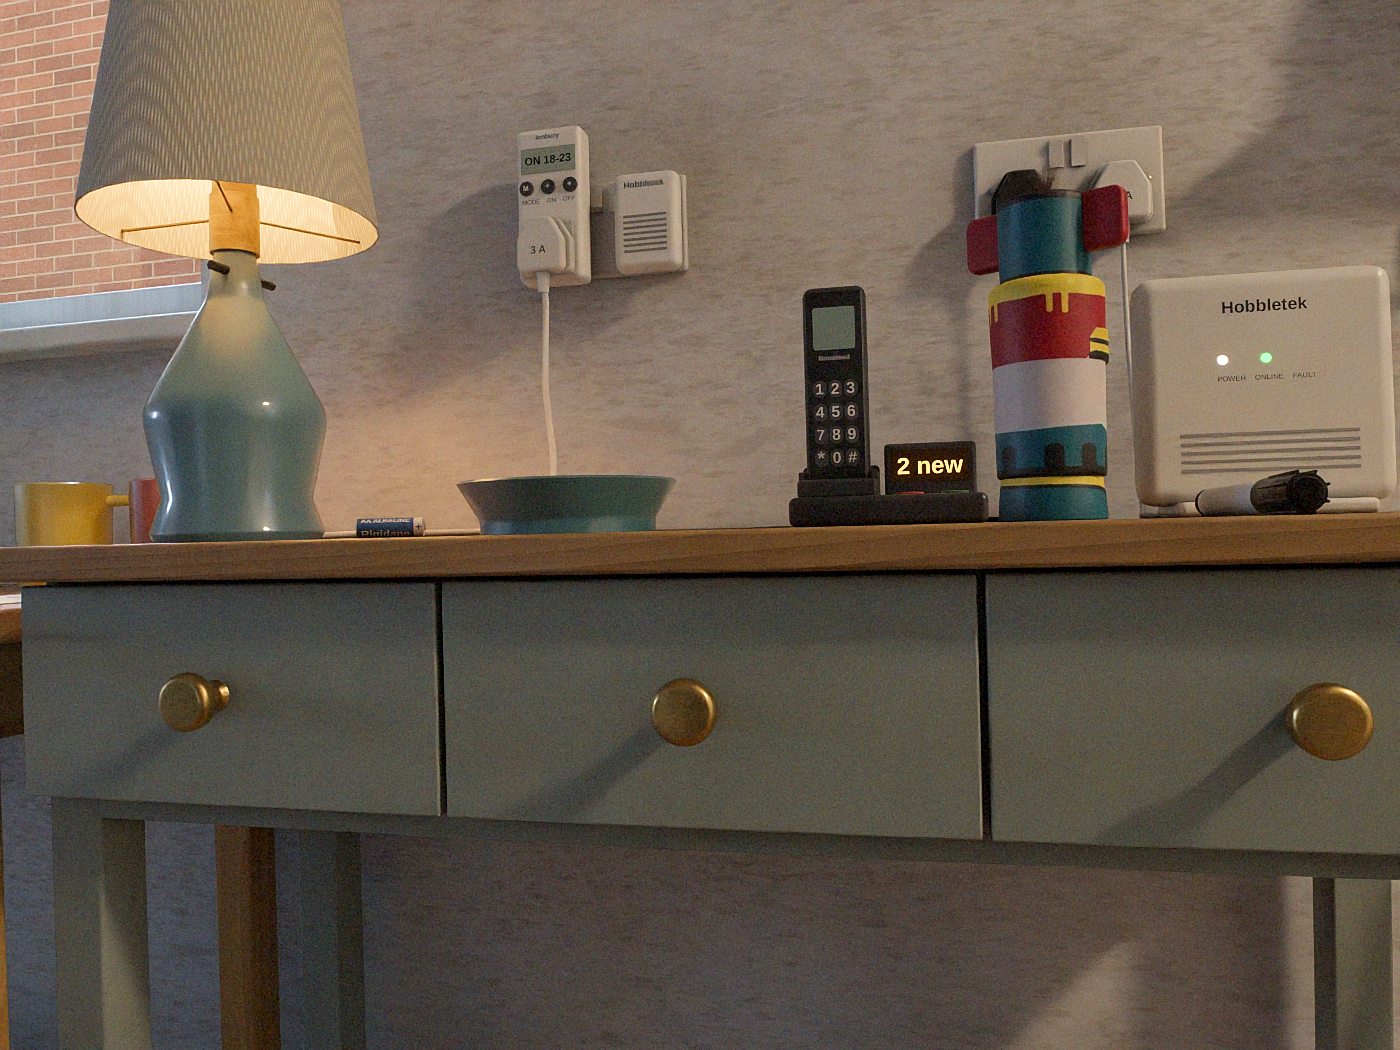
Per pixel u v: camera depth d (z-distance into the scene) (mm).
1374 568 453
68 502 881
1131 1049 795
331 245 801
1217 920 782
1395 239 756
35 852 1040
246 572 570
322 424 713
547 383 835
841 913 849
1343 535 443
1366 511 632
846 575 509
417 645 560
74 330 972
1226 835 466
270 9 652
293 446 684
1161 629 473
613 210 887
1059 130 813
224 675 589
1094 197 538
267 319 703
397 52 949
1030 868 814
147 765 601
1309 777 458
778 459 863
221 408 652
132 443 1014
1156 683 473
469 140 931
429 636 559
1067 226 539
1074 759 481
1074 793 481
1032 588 486
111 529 922
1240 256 781
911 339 839
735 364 873
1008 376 549
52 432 1037
